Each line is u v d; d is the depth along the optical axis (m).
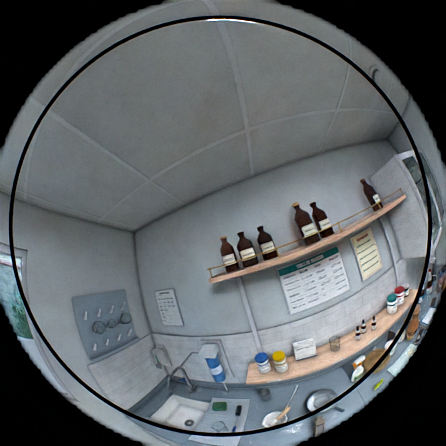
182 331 0.743
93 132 0.256
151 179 0.606
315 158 0.730
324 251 0.593
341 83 0.202
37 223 0.290
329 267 0.562
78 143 0.251
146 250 1.012
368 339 0.239
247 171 0.790
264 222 0.757
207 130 0.445
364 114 0.325
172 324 0.769
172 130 0.398
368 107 0.261
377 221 0.491
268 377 0.373
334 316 0.472
